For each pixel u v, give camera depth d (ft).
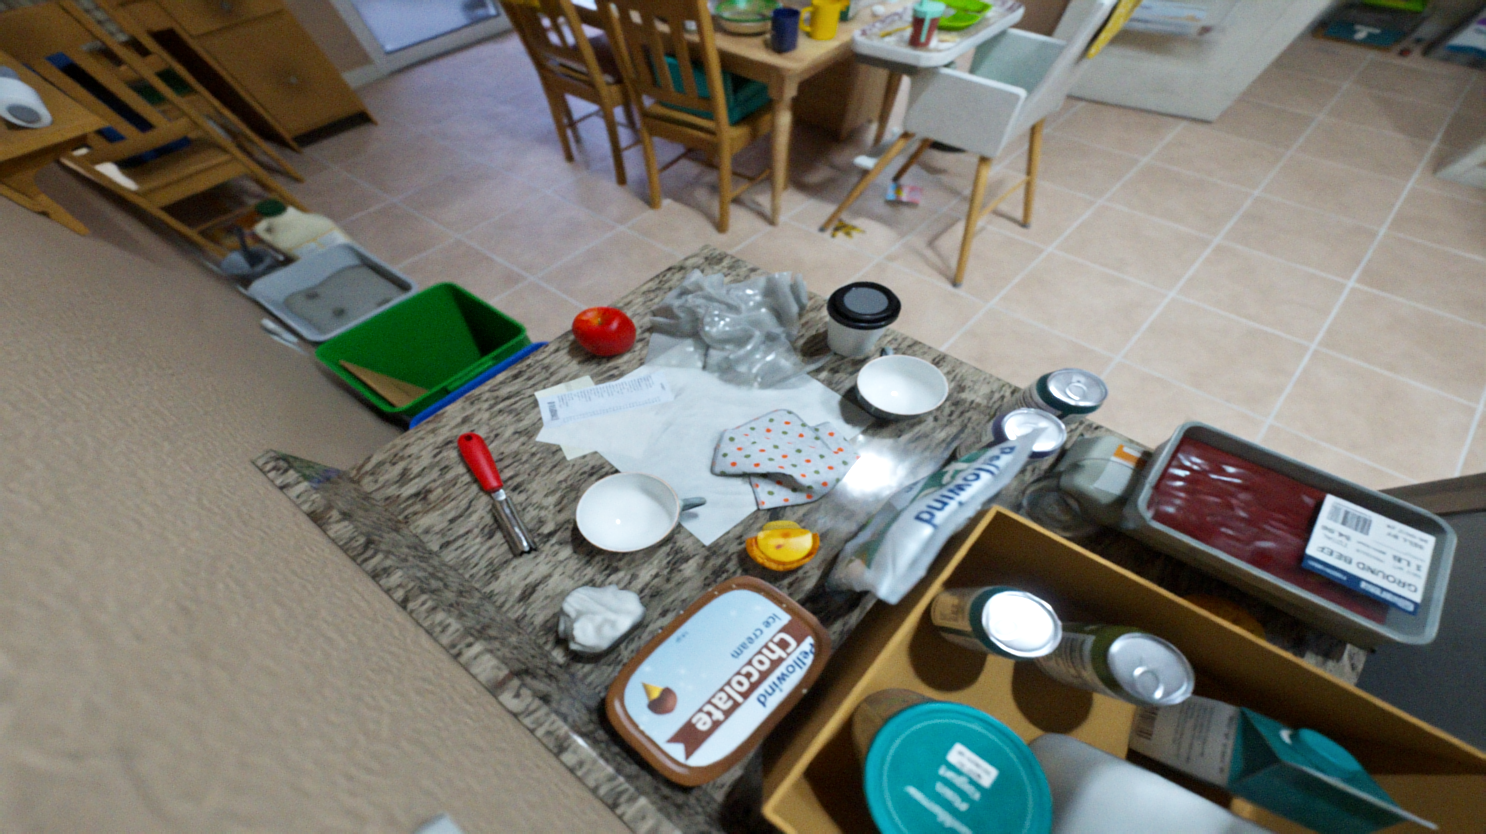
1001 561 1.623
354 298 6.055
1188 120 8.124
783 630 1.301
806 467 1.809
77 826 0.499
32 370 1.242
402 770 0.835
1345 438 5.041
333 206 7.293
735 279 2.408
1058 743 1.320
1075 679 1.298
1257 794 1.075
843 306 1.852
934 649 1.535
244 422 1.886
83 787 0.532
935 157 7.691
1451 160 7.153
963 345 5.747
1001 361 5.618
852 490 1.827
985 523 1.281
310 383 3.465
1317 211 6.881
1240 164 7.472
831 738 1.419
